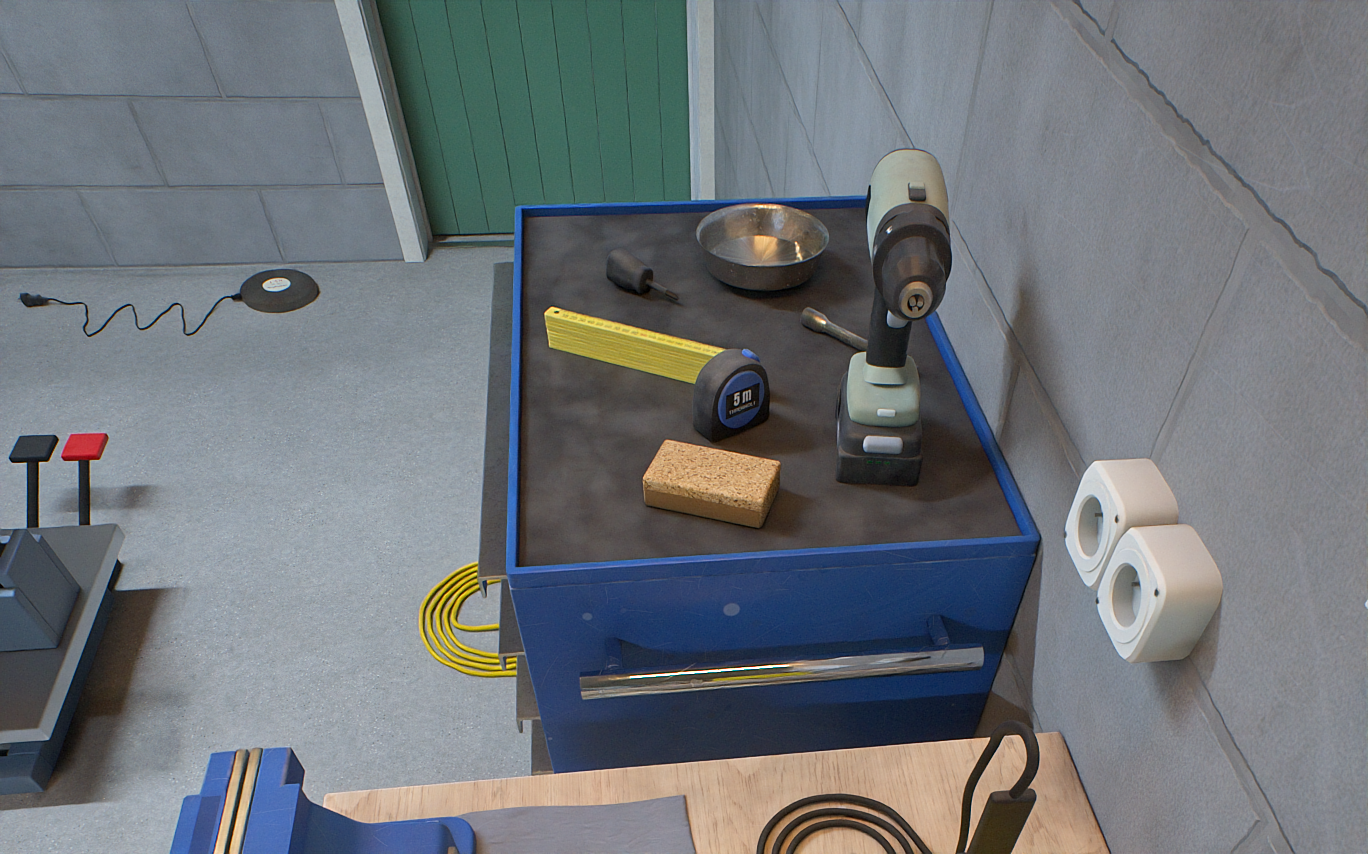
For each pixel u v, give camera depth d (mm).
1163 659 609
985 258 872
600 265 1070
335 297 2871
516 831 725
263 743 1890
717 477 806
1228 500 550
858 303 1038
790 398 929
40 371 2598
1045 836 739
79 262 2903
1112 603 621
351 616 2099
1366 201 433
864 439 820
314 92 2631
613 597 794
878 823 737
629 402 917
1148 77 593
